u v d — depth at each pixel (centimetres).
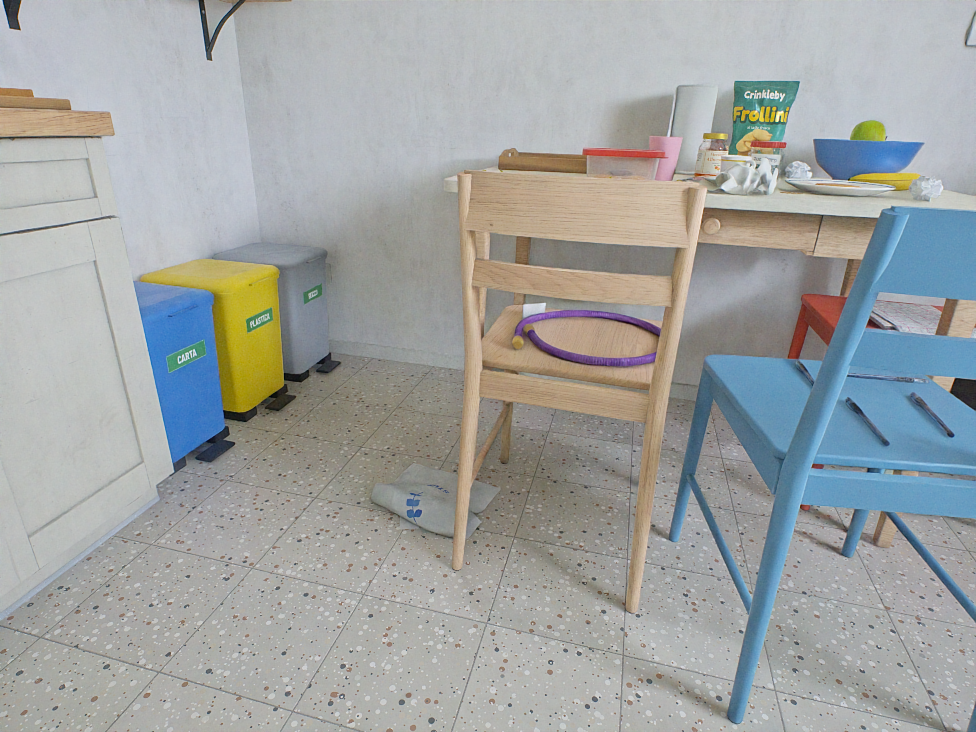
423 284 206.4
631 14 159.8
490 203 87.1
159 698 90.2
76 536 108.8
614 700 92.3
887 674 98.3
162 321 133.7
